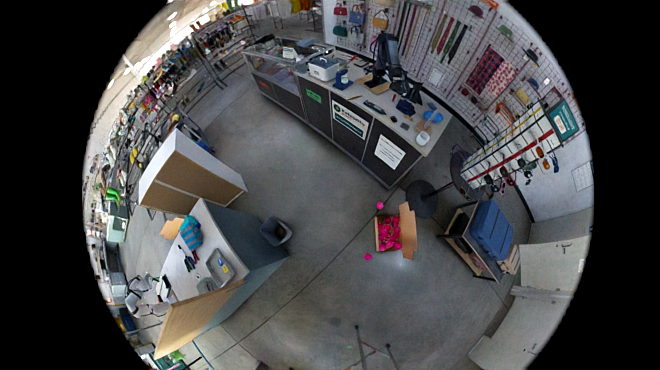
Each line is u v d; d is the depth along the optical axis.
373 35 1.729
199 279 0.664
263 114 2.001
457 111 1.895
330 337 1.283
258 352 1.165
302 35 2.853
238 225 1.067
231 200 1.593
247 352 1.144
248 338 1.224
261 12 2.758
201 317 0.444
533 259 0.892
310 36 2.799
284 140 1.867
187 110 2.247
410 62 1.781
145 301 1.029
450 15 0.645
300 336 1.280
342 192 1.694
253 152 1.838
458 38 0.833
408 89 0.638
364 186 1.708
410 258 1.244
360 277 1.473
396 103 0.900
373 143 1.169
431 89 1.969
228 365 0.994
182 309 0.254
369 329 1.305
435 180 1.721
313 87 1.079
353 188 1.703
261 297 1.402
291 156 1.808
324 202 1.669
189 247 0.670
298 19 3.557
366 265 1.504
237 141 1.895
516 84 0.678
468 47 0.891
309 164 1.778
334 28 1.815
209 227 0.758
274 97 1.807
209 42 1.822
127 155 0.636
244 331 1.252
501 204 1.622
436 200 1.634
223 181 1.268
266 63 1.585
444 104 2.002
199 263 0.696
